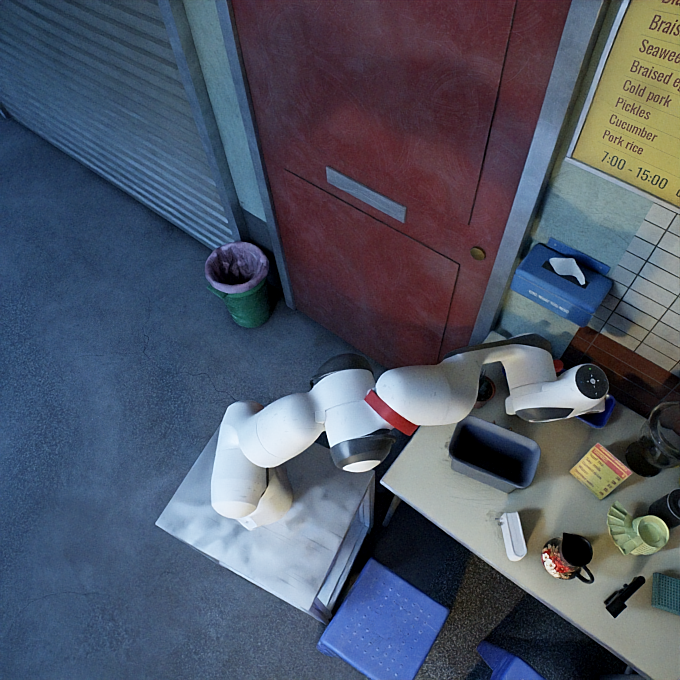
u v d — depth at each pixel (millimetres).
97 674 1816
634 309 1283
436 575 1947
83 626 1898
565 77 942
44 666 1837
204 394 2379
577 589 1254
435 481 1409
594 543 1308
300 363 2441
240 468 1083
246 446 1013
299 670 1803
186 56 1677
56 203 3076
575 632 1821
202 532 1394
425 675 1778
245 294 2294
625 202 1097
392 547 2005
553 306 1293
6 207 3084
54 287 2743
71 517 2114
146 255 2829
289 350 2481
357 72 1272
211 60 1681
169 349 2513
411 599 1498
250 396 2363
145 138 2369
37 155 3323
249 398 2359
